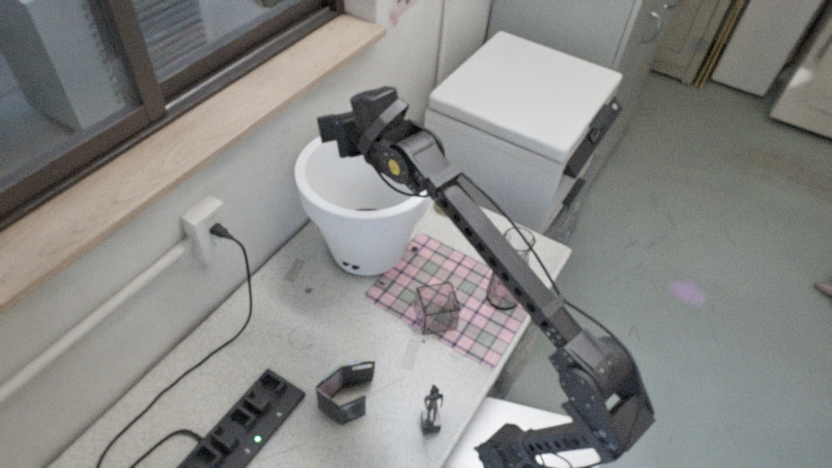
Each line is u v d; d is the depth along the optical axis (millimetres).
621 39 1737
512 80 1618
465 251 1438
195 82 1144
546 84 1614
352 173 1380
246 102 1127
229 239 1091
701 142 2968
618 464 1841
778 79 3408
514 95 1570
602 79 1646
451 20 1696
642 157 2862
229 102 1124
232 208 1198
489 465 1090
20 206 903
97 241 894
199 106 1111
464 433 1271
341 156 990
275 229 1376
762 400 2018
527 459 1006
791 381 2075
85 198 936
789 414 1989
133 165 993
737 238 2530
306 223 1491
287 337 1248
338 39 1298
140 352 1149
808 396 2039
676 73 3308
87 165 972
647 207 2628
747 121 3112
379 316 1297
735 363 2111
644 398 781
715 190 2730
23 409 956
